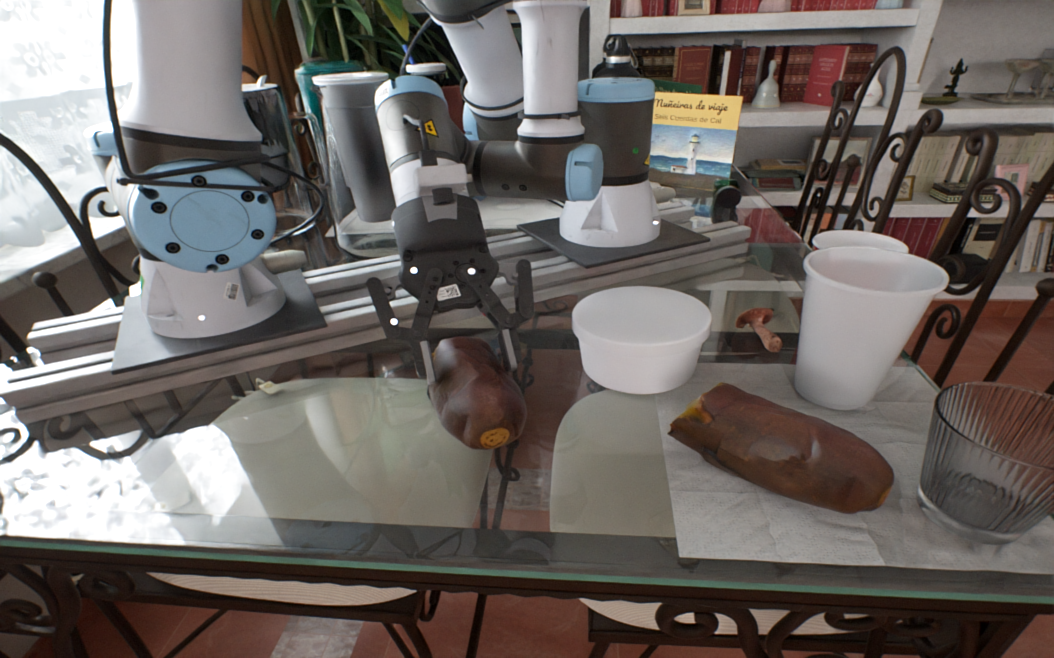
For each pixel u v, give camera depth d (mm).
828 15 1577
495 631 1047
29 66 897
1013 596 327
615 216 697
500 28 563
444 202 435
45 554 416
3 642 926
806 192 1254
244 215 407
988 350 1829
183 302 526
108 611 739
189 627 1073
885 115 1685
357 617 652
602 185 690
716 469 422
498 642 1028
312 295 618
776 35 1914
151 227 377
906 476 409
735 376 528
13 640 944
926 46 1593
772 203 1869
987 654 395
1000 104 1710
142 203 368
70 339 581
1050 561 342
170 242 387
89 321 593
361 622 1071
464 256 491
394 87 513
